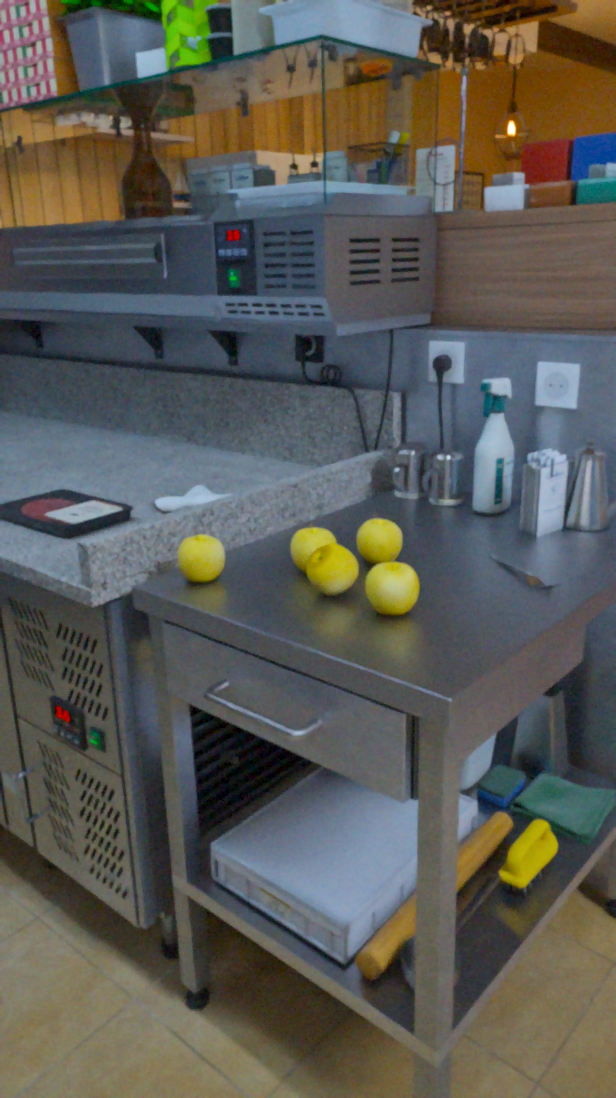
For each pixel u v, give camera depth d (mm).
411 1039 1214
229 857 1455
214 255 1770
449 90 6902
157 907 1603
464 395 1785
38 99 2022
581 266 1667
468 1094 1447
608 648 1722
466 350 1754
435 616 1206
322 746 1155
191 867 1517
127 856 1552
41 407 2795
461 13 3360
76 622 1452
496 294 1798
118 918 1845
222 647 1243
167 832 1583
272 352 2111
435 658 1082
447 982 1166
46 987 1680
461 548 1480
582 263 1664
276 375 2123
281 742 1211
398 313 1793
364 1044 1540
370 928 1372
